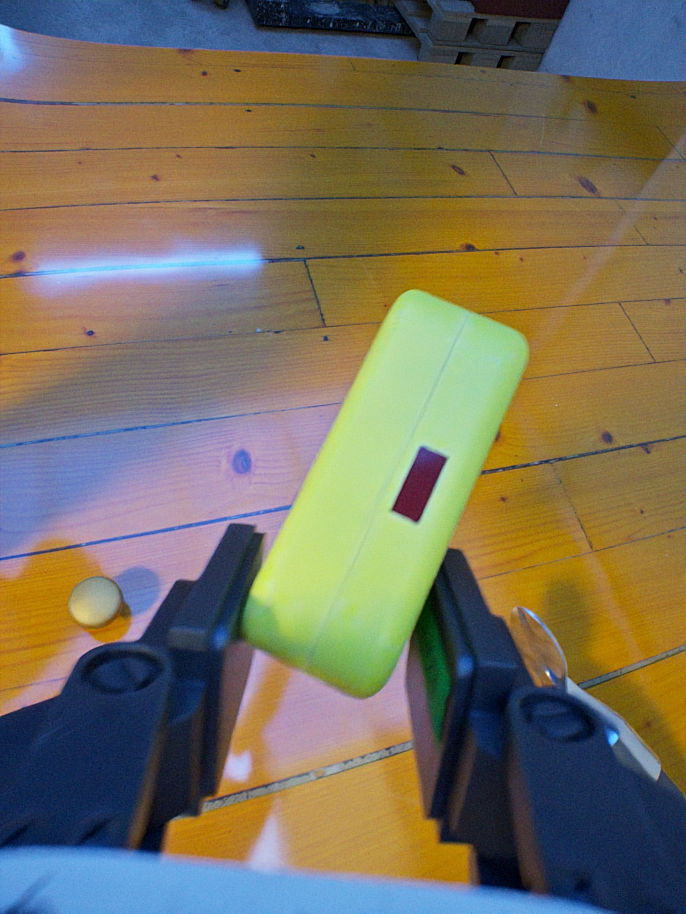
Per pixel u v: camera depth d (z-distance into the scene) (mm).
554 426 505
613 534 461
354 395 92
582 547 449
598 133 797
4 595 350
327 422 461
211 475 418
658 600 438
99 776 52
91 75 635
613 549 454
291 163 619
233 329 490
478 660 75
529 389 522
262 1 2374
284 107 672
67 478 396
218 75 682
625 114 848
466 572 100
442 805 82
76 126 585
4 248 486
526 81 835
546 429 502
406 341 93
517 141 737
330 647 83
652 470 502
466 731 76
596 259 640
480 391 91
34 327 452
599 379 546
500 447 482
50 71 624
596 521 464
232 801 320
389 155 662
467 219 630
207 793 82
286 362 483
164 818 71
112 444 415
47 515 380
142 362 455
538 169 712
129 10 2362
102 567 371
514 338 95
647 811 62
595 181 727
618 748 322
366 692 85
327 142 651
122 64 658
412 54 2647
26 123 573
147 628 86
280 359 484
